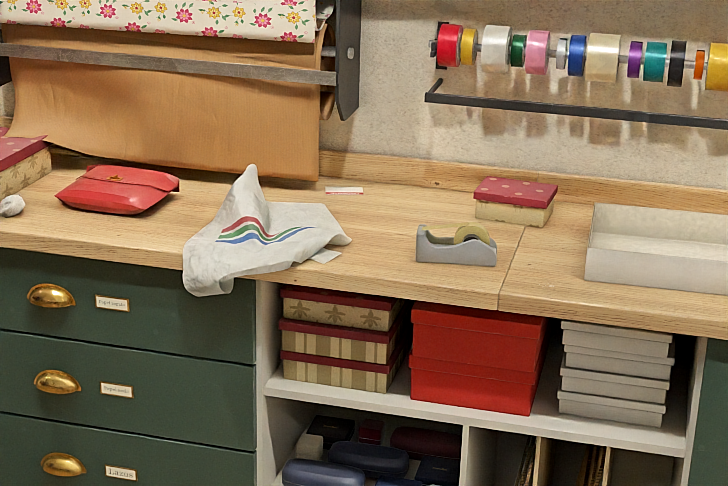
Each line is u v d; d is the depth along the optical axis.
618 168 2.611
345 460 2.603
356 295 2.391
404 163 2.710
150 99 2.637
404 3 2.603
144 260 2.358
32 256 2.444
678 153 2.568
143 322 2.433
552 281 2.251
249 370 2.410
